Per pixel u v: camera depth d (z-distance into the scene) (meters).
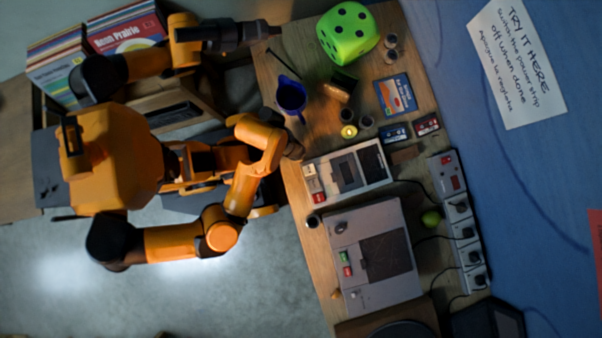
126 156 0.643
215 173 1.141
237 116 1.698
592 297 0.493
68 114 0.631
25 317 1.457
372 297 0.831
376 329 0.843
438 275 0.960
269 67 1.079
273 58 1.086
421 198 1.007
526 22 0.567
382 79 1.087
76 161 0.505
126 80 0.749
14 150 1.026
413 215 1.006
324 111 1.059
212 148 1.150
